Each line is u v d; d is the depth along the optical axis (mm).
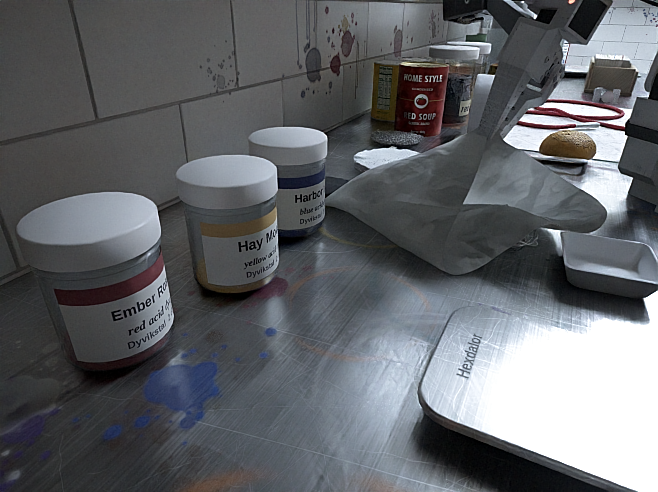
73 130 376
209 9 480
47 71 347
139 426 234
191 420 239
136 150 438
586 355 258
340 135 760
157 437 229
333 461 218
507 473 214
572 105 1015
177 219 458
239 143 577
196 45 475
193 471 213
